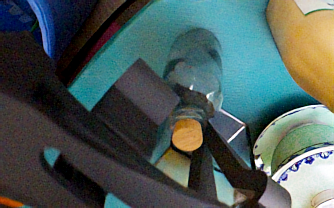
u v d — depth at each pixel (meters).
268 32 0.217
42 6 0.178
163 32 0.188
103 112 0.057
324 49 0.129
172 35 0.192
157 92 0.078
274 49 0.228
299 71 0.139
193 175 0.137
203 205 0.052
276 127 0.257
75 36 0.401
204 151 0.146
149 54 0.193
